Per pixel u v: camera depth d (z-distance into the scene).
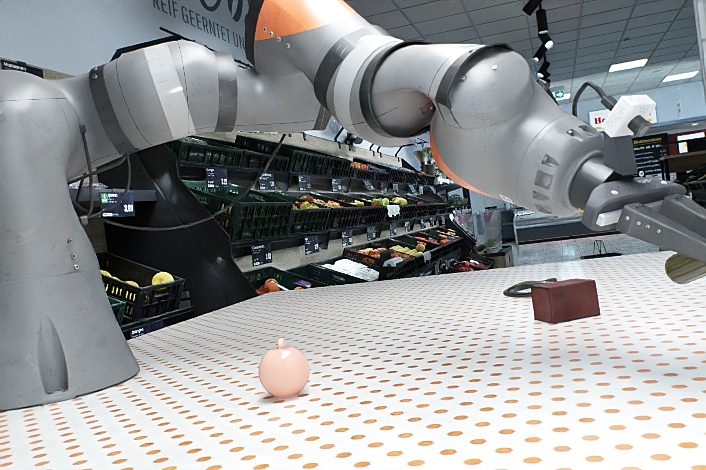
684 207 0.592
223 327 1.354
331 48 0.845
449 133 0.689
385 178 6.413
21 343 0.840
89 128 0.957
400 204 6.048
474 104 0.652
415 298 1.420
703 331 0.762
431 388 0.667
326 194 5.030
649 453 0.434
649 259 1.586
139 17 3.521
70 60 2.964
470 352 0.812
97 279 0.935
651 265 1.460
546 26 7.213
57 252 0.874
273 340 1.102
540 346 0.794
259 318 1.425
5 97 0.836
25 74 0.886
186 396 0.774
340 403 0.655
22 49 2.697
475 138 0.671
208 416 0.671
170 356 1.076
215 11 4.367
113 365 0.898
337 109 0.852
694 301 0.958
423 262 5.593
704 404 0.514
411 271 5.178
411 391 0.666
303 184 4.245
